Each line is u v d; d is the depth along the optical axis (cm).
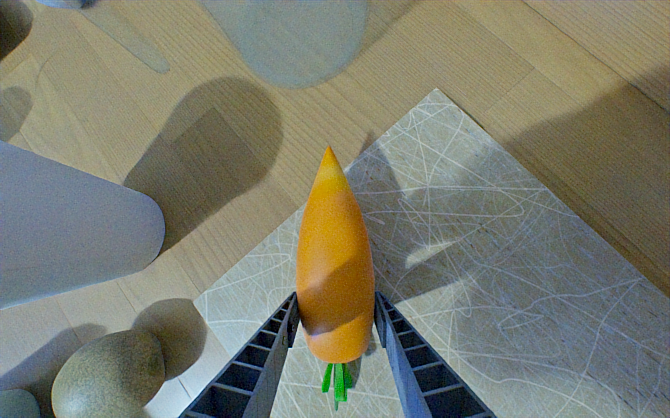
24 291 10.3
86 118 19.3
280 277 15.7
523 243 14.4
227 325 15.7
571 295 13.8
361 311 11.5
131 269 15.7
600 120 15.1
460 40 16.7
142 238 15.2
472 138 15.5
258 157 17.3
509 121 15.7
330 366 12.9
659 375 12.9
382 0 17.8
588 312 13.6
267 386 8.0
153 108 18.7
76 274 12.0
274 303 15.6
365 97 17.0
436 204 15.3
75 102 19.6
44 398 16.8
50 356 17.1
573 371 13.4
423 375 8.0
